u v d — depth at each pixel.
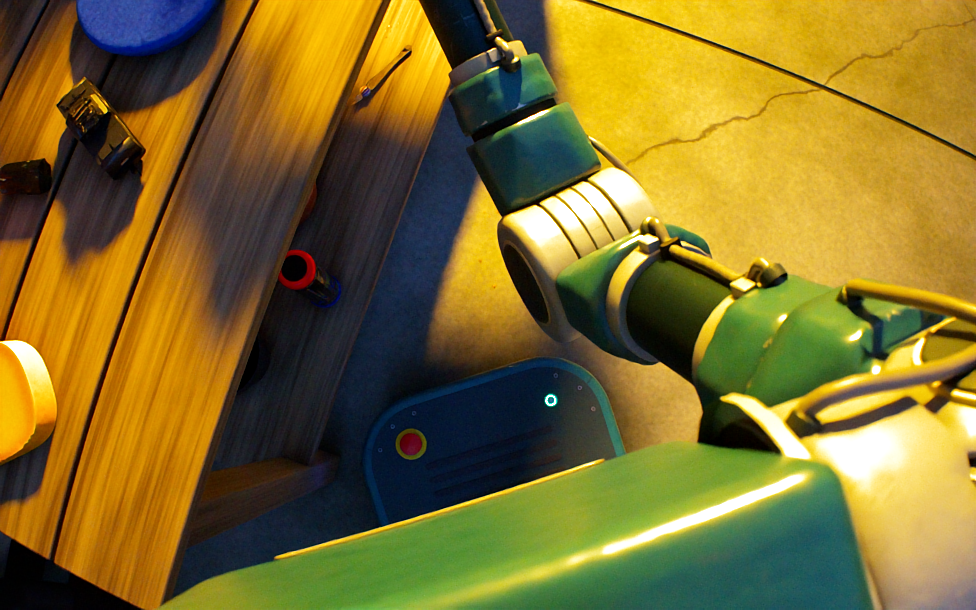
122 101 0.610
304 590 0.195
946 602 0.161
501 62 0.490
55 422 0.574
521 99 0.495
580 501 0.211
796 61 1.506
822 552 0.150
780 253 1.453
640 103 1.493
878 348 0.252
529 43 1.511
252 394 1.162
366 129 1.216
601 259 0.428
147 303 0.587
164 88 0.611
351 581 0.190
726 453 0.208
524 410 1.177
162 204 0.599
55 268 0.592
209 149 0.603
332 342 1.172
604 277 0.424
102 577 0.558
